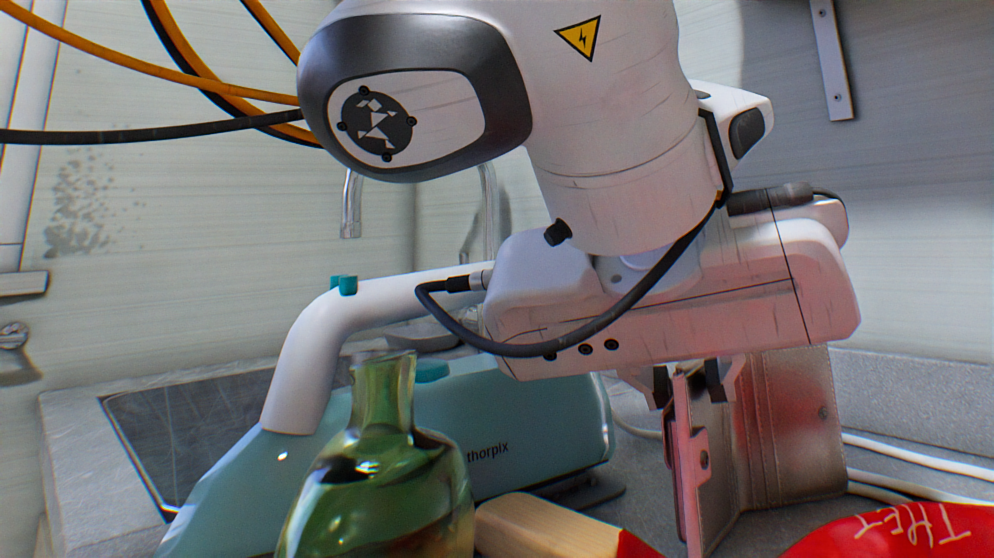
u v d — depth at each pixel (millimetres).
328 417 392
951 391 480
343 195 797
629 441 537
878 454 476
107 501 469
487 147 281
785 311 338
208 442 831
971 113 511
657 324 350
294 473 369
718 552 356
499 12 273
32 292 830
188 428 823
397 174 287
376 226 1142
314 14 1178
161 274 930
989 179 494
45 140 271
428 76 268
